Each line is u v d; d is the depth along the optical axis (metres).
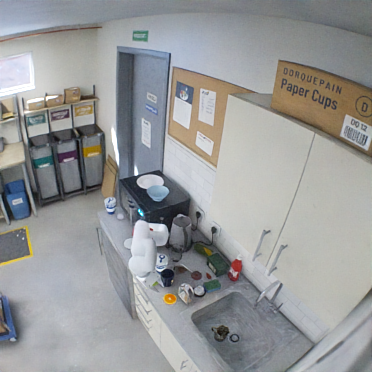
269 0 0.620
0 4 0.512
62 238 3.009
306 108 0.749
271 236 0.976
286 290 1.371
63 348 1.865
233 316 1.591
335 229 0.722
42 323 2.029
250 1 0.710
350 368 0.139
